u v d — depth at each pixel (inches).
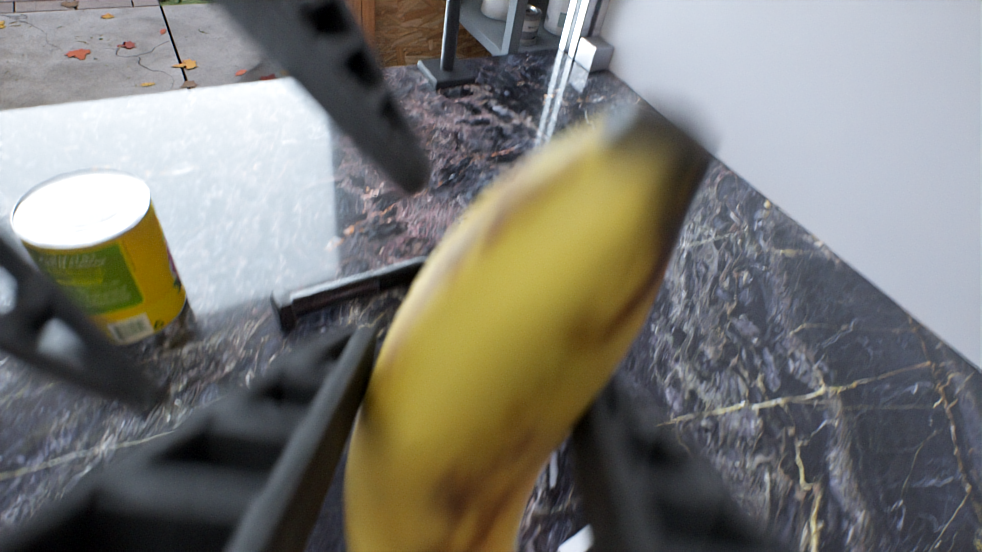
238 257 18.87
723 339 19.65
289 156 22.99
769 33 24.04
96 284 14.18
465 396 3.11
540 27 58.22
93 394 3.56
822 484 16.31
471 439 3.33
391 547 4.21
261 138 23.53
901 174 21.06
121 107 23.54
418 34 64.76
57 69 74.81
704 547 3.10
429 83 28.81
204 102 24.68
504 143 26.05
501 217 2.88
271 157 22.77
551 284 2.73
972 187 19.26
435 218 21.73
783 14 23.31
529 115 28.13
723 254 22.88
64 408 14.49
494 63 31.45
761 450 16.78
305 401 3.50
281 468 2.61
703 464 3.24
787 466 16.54
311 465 2.76
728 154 27.45
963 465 17.52
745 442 16.89
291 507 2.49
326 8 5.77
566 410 3.34
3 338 3.18
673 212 2.71
